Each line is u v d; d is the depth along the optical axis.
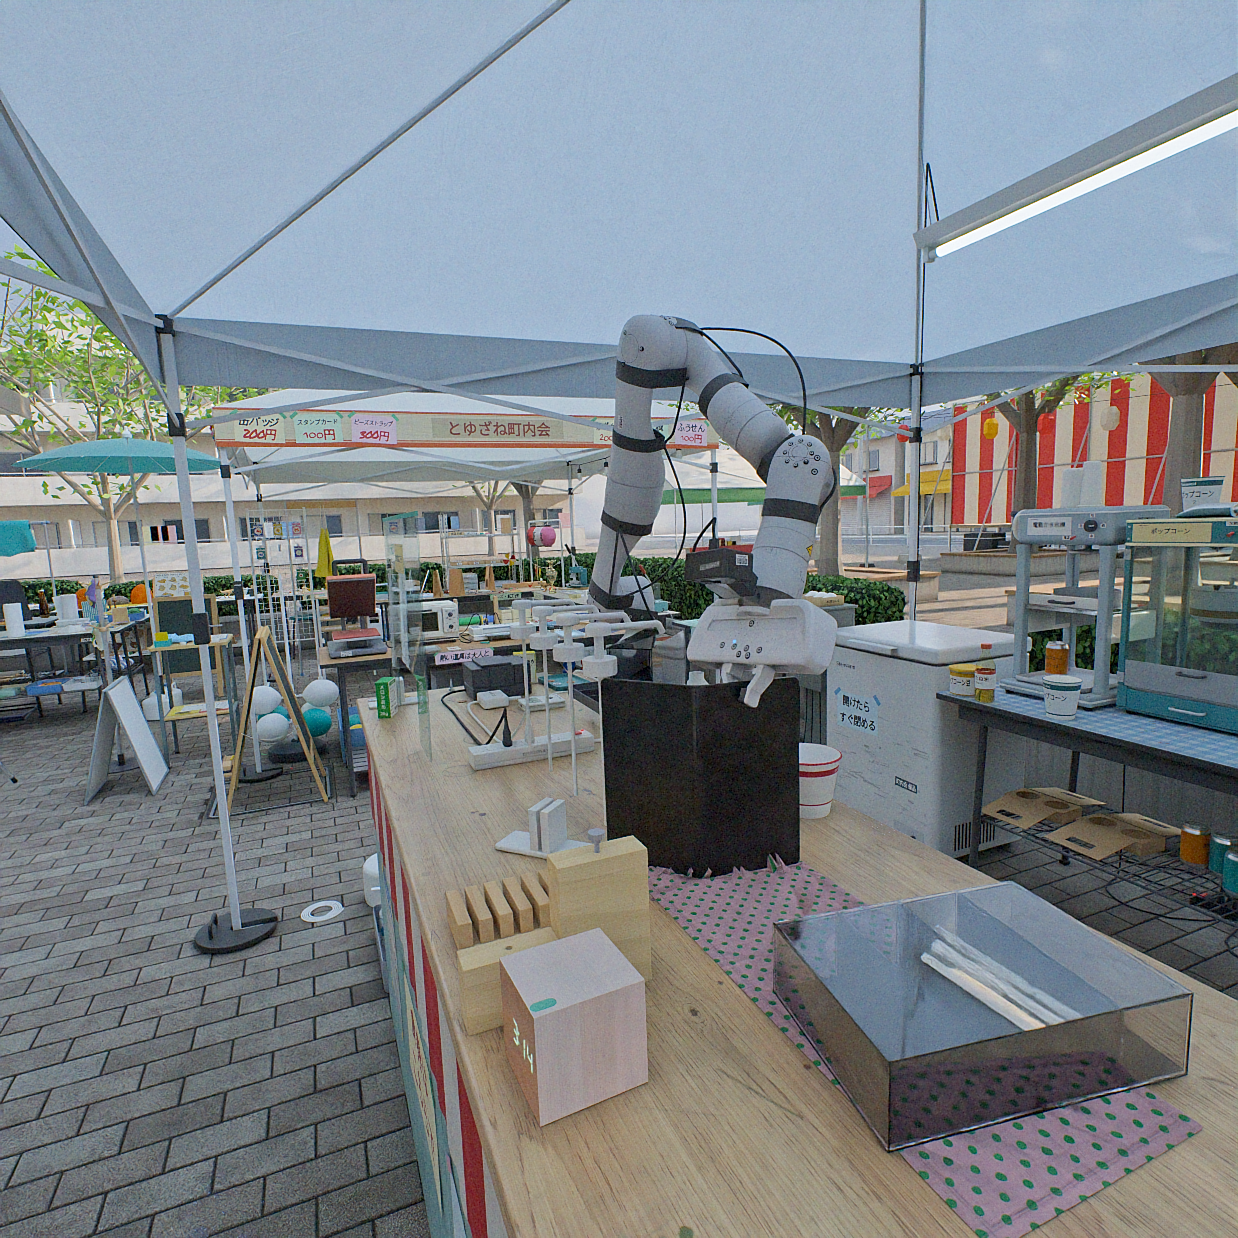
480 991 0.612
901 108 2.052
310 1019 2.006
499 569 9.301
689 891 0.835
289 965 2.266
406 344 2.481
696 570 0.822
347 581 3.709
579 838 0.991
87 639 5.156
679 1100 0.537
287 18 1.177
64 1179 1.531
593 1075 0.531
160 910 2.628
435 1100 1.016
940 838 2.656
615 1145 0.500
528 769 1.280
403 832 1.033
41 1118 1.700
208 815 3.514
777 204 2.239
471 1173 0.702
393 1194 1.466
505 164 1.938
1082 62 1.742
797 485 0.865
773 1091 0.542
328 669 7.184
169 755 4.519
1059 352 2.727
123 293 1.789
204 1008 2.070
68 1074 1.834
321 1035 1.940
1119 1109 0.512
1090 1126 0.499
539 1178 0.477
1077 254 2.334
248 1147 1.593
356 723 4.551
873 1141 0.495
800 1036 0.595
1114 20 1.625
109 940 2.444
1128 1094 0.524
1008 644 2.682
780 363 3.068
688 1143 0.499
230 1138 1.618
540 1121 0.516
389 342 2.459
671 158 2.000
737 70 1.815
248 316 2.271
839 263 2.570
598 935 0.603
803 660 0.769
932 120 2.091
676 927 0.765
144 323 2.016
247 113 1.396
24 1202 1.481
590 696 1.548
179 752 4.554
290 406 2.342
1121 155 1.653
